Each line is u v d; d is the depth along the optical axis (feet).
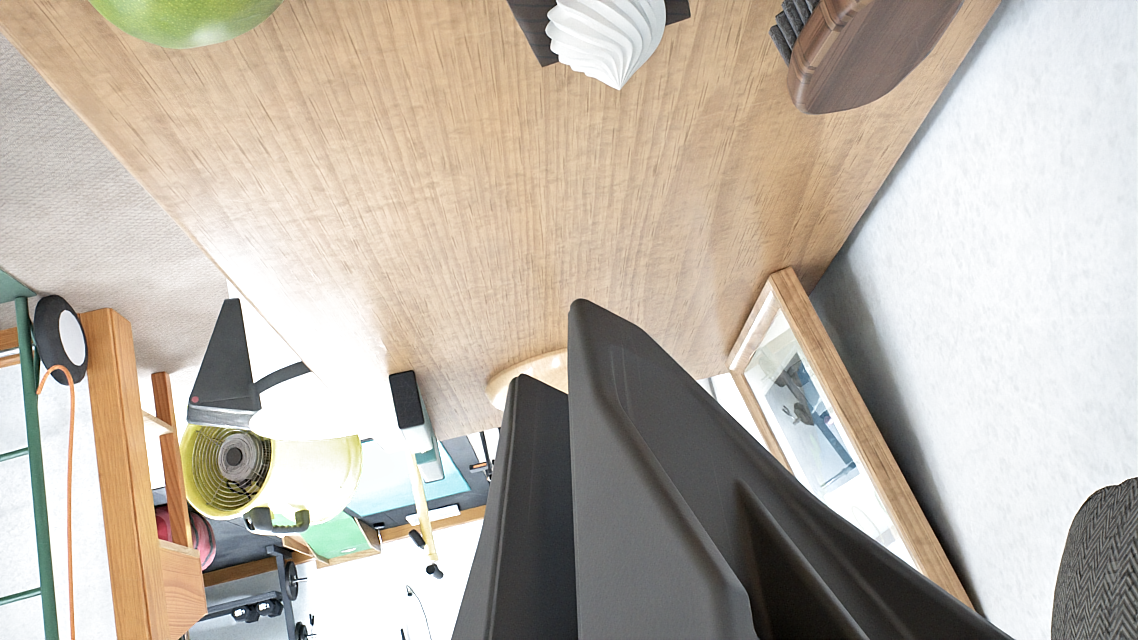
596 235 2.080
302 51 1.284
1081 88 1.544
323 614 21.314
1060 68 1.584
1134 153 1.458
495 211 1.859
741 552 0.429
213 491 10.561
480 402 3.105
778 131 1.826
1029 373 1.894
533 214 1.911
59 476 7.888
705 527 0.428
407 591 21.150
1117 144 1.490
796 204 2.183
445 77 1.414
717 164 1.896
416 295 2.155
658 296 2.549
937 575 2.360
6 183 6.252
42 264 7.316
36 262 7.268
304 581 20.609
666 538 0.340
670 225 2.125
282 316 2.088
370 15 1.250
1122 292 1.560
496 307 2.342
